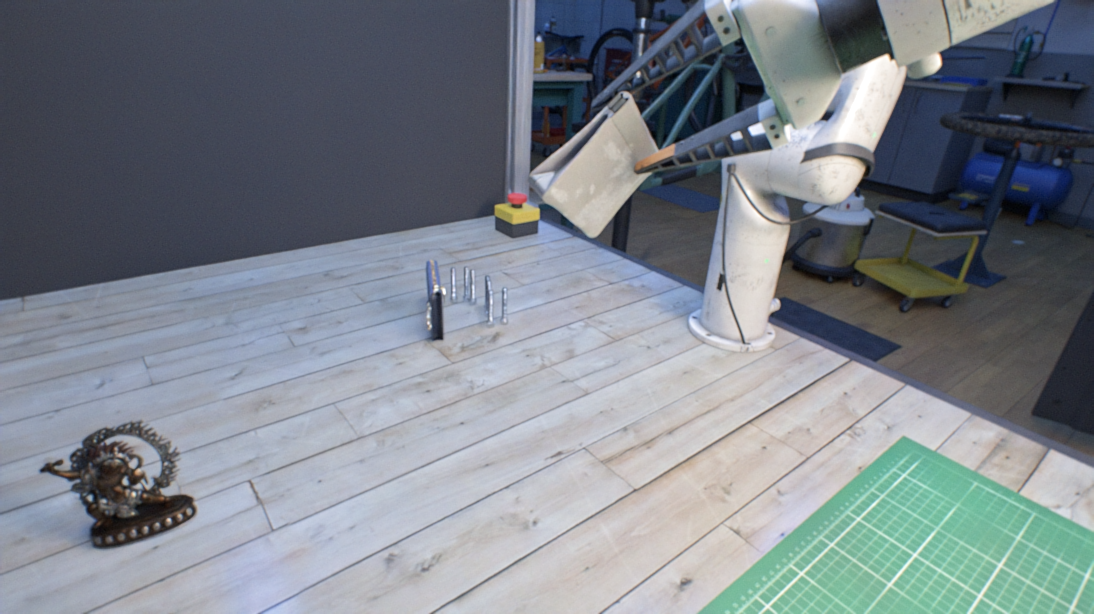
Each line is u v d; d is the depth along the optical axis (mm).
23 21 739
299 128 992
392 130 1096
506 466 577
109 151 843
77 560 454
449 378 712
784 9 352
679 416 668
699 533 513
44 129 790
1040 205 4129
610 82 4758
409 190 1165
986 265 3381
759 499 555
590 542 497
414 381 702
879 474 593
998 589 474
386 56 1039
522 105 1221
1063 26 4077
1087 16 3969
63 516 492
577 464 585
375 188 1118
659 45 396
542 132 5335
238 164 954
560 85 3082
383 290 930
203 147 914
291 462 565
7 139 771
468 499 534
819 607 450
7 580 435
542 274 1025
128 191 875
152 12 815
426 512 518
